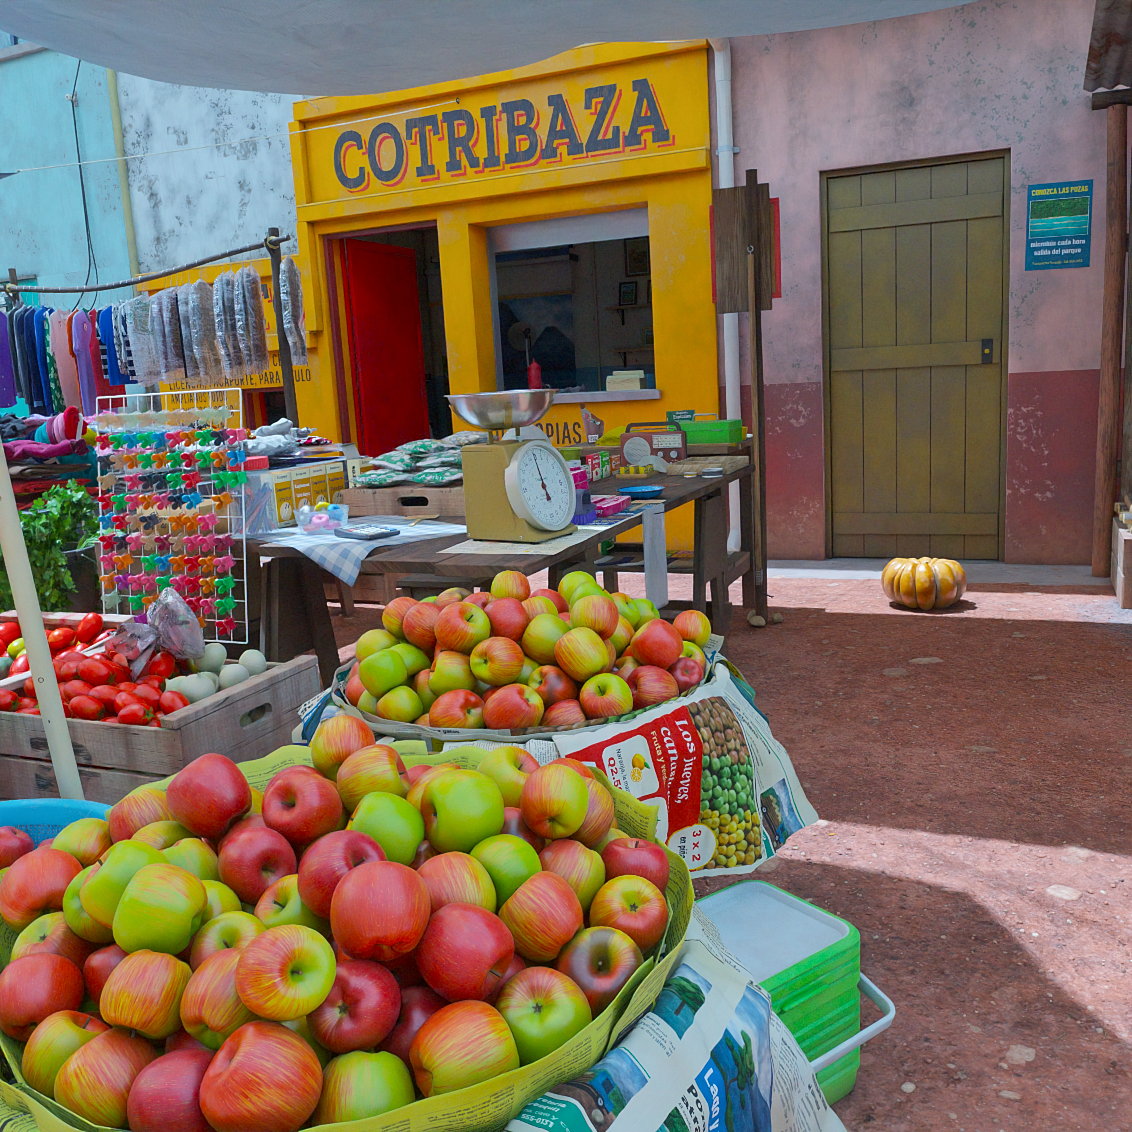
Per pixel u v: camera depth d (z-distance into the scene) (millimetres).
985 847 2294
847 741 2973
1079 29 4667
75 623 2737
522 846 974
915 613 4363
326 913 901
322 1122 761
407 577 3572
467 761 1363
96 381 5672
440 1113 750
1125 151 4465
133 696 2108
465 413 2360
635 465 3683
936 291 5186
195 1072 766
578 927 915
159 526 2876
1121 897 2051
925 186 5112
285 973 760
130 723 2024
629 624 1786
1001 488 5222
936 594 4346
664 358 5703
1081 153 4761
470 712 1547
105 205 7055
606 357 9653
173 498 2717
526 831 1040
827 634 4119
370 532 2592
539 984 847
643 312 9430
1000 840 2318
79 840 1103
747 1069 943
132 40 3599
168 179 6903
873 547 5552
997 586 4773
